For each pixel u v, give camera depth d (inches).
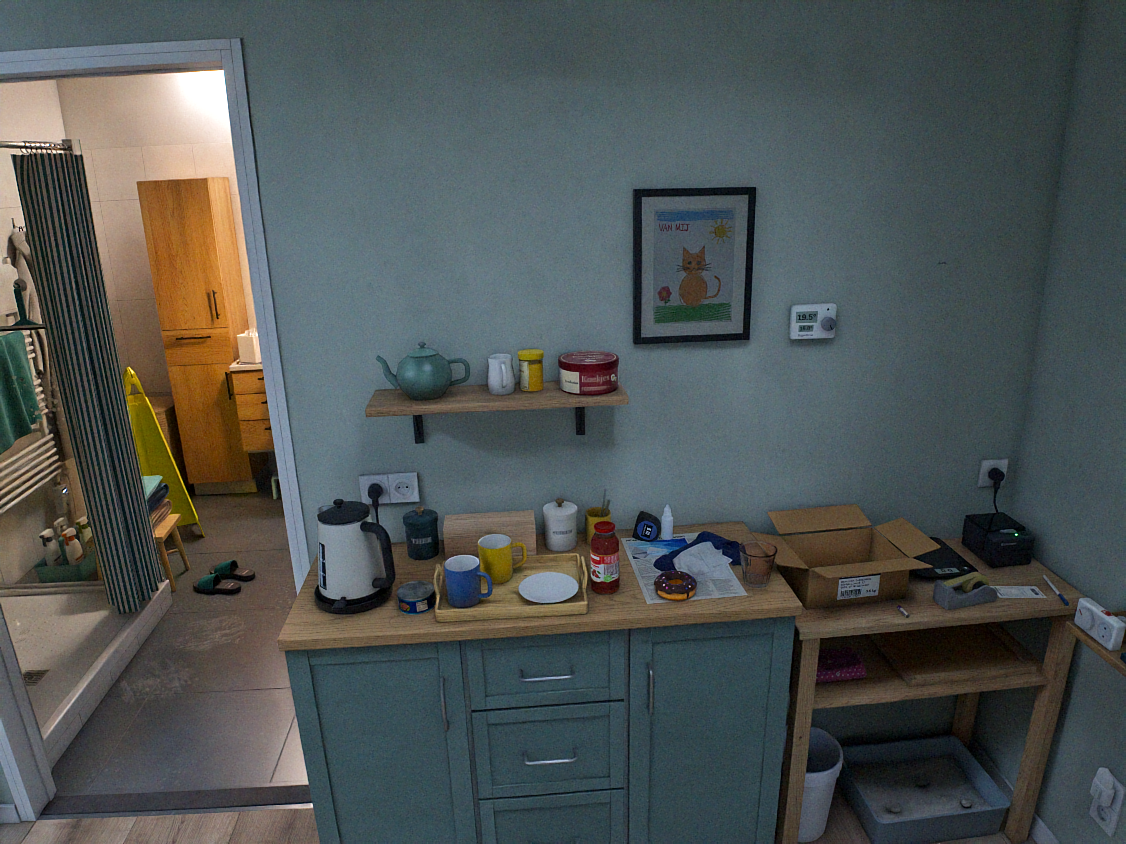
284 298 73.09
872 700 75.17
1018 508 85.36
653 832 75.57
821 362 79.59
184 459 181.51
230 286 175.31
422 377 70.44
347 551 67.17
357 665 66.89
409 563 76.98
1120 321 69.02
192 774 96.86
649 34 68.67
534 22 67.59
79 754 100.22
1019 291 79.04
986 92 72.58
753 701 71.63
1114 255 69.23
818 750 87.49
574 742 71.33
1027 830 82.26
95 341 113.77
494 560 71.24
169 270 168.12
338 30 66.43
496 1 66.81
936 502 85.83
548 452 80.08
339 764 69.96
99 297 117.01
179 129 172.39
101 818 89.58
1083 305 73.67
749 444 81.71
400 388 72.11
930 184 74.88
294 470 78.17
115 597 122.16
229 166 175.65
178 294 169.86
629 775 72.87
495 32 67.58
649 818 74.96
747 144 72.33
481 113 69.57
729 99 70.96
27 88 155.89
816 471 83.35
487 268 73.86
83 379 112.02
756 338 78.22
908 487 84.93
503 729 70.21
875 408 81.68
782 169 73.30
